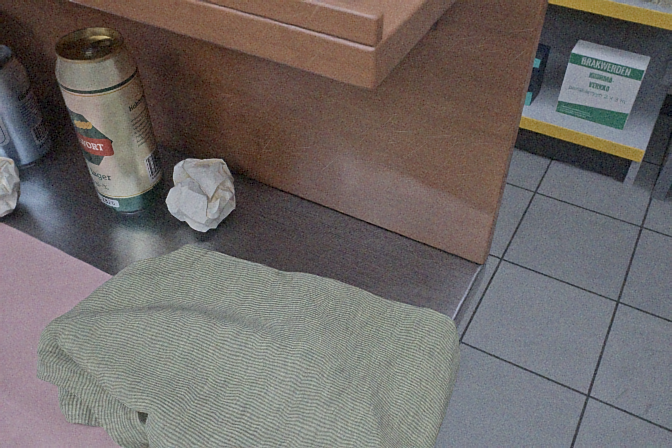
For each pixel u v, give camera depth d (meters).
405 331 0.530
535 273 1.702
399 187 0.575
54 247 0.606
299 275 0.570
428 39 0.468
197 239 0.611
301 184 0.638
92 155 0.580
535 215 1.856
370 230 0.618
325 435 0.448
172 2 0.229
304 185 0.636
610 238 1.790
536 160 2.029
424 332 0.526
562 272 1.704
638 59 1.798
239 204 0.645
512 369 1.498
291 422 0.458
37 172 0.682
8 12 0.697
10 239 0.611
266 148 0.630
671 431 1.388
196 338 0.499
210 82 0.610
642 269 1.710
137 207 0.624
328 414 0.455
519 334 1.567
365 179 0.589
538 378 1.481
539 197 1.909
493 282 1.682
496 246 1.771
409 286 0.569
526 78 0.452
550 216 1.852
